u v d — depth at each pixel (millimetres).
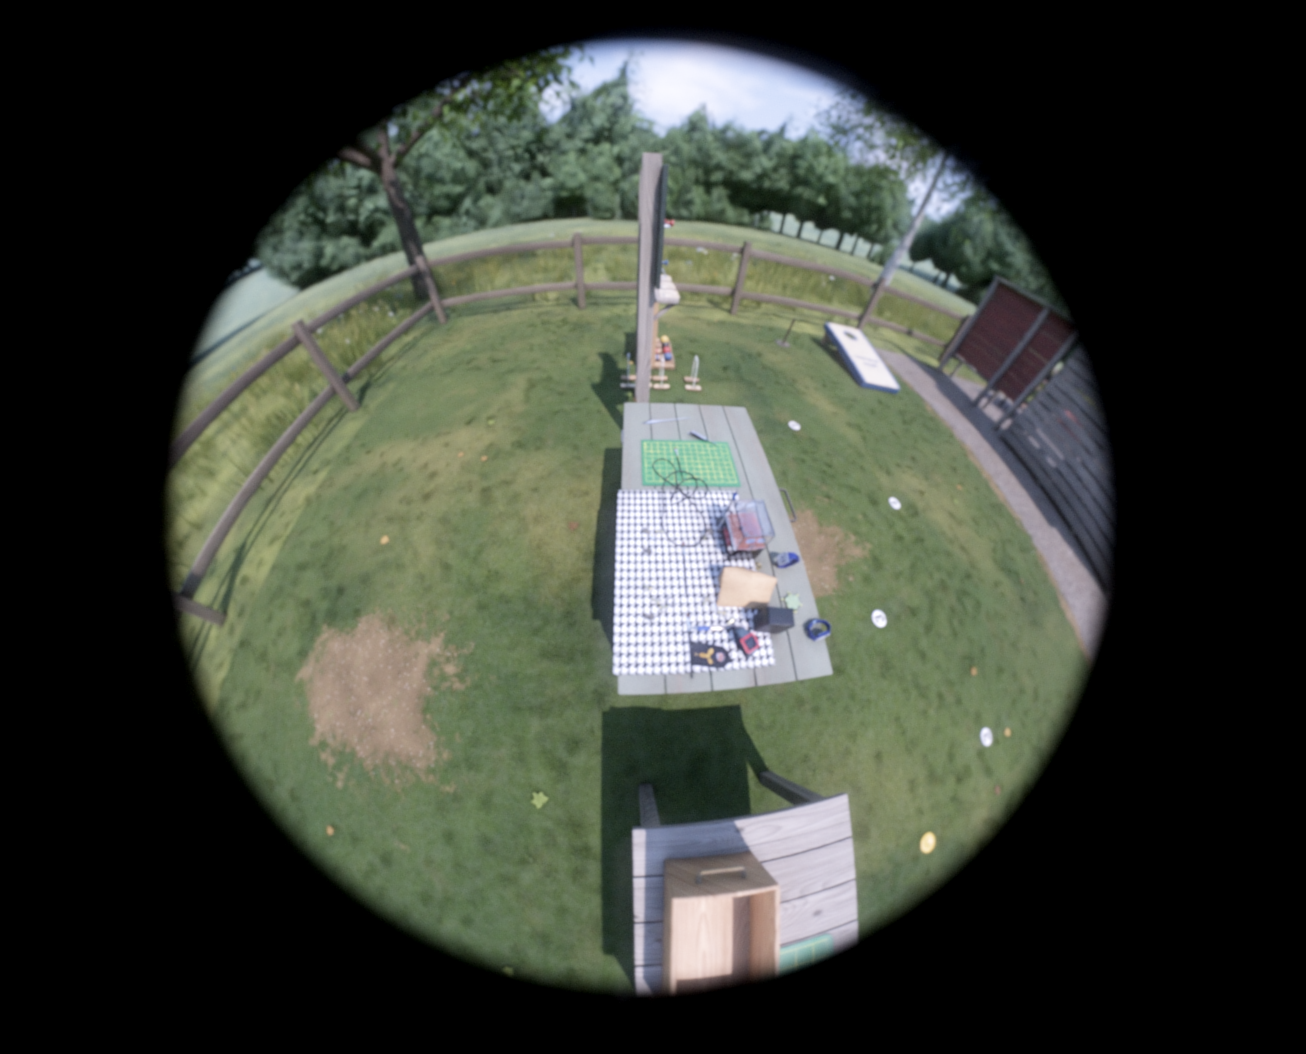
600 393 2306
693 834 505
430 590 1310
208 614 899
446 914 523
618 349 2812
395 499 1636
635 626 715
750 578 716
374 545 1434
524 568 1411
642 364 1371
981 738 854
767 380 2572
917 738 921
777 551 849
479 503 1634
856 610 1309
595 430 2026
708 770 932
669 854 477
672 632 708
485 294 3357
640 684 635
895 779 834
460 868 648
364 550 1411
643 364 1371
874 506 1717
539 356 2722
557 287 3405
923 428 2369
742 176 19974
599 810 839
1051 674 950
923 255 29170
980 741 847
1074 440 1544
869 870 626
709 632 709
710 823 523
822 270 3074
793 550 852
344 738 850
